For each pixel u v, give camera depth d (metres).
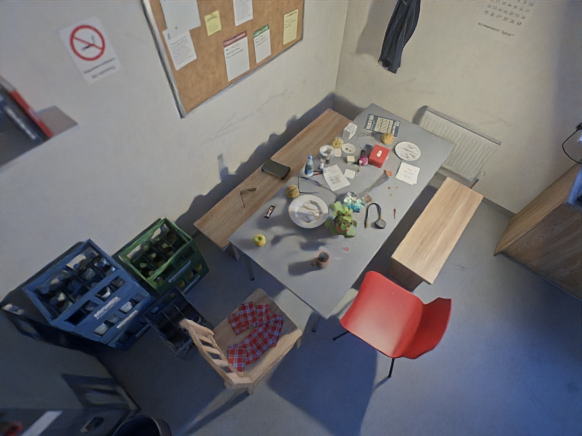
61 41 1.242
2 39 1.105
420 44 2.536
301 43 2.486
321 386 2.230
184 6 1.542
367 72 3.018
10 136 1.243
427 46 2.512
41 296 1.778
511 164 2.709
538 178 2.639
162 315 2.406
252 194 2.563
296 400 2.179
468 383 2.268
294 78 2.681
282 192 2.224
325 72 3.046
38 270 1.738
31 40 1.169
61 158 1.497
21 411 1.140
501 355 2.377
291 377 2.255
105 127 1.585
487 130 2.648
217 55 1.874
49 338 1.824
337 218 1.997
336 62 3.109
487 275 2.725
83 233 1.839
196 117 2.038
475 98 2.539
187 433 2.060
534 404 2.209
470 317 2.525
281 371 2.274
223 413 2.126
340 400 2.187
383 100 3.111
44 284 1.821
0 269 1.563
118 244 2.116
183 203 2.427
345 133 2.501
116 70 1.470
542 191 2.691
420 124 2.912
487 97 2.476
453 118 2.735
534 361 2.361
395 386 2.244
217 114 2.177
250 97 2.358
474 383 2.269
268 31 2.095
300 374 2.267
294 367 2.291
